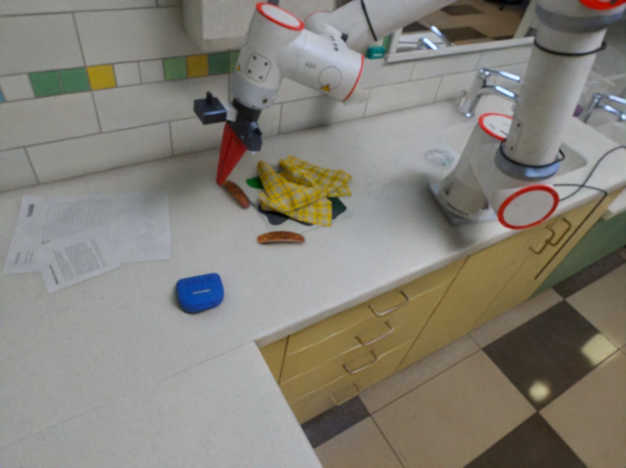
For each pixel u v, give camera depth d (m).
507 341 1.854
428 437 1.520
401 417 1.558
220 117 0.696
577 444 1.573
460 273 1.141
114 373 0.665
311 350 0.969
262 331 0.752
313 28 0.728
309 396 1.209
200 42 0.796
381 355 1.298
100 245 0.833
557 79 0.650
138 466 0.581
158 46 0.856
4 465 0.560
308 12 0.851
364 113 1.305
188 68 0.920
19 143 0.846
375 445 1.476
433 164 1.189
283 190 0.976
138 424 0.618
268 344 0.832
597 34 0.599
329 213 0.983
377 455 1.454
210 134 1.068
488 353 1.798
